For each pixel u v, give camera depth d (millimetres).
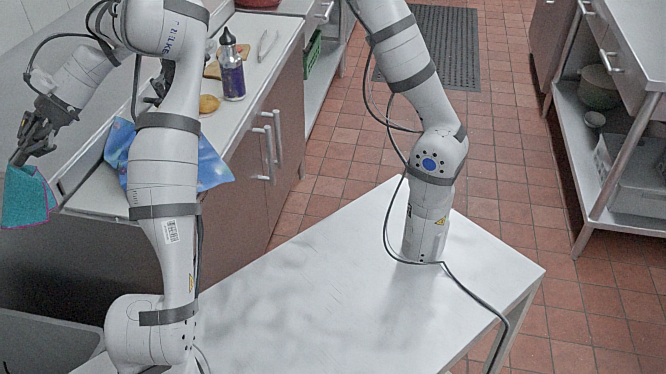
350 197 2560
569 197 2562
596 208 2040
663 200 2028
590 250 2291
